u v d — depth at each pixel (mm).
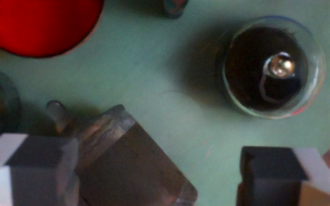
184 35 443
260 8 446
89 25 412
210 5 444
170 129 442
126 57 440
